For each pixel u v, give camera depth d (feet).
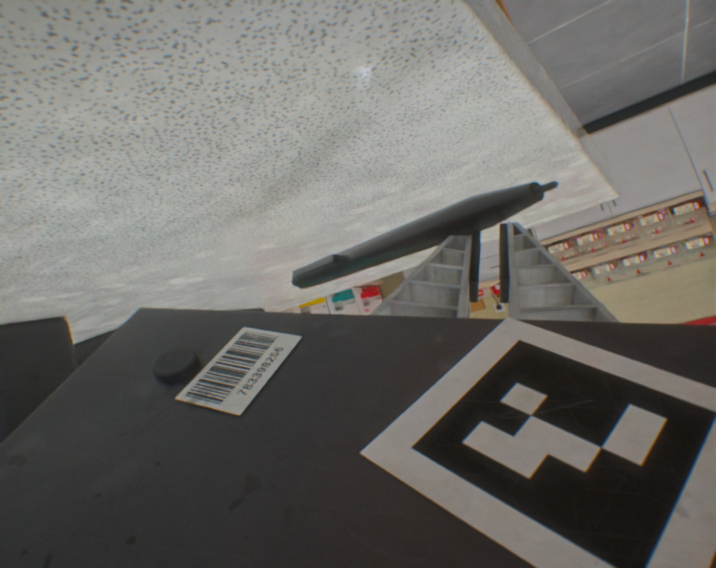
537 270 0.368
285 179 0.644
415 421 0.168
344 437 0.167
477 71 0.483
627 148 9.408
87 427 0.185
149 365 0.214
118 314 1.311
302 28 0.349
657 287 10.829
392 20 0.366
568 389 0.172
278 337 0.219
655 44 6.985
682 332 0.191
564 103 0.888
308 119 0.493
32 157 0.420
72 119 0.382
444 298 0.364
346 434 0.168
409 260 1.793
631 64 7.490
